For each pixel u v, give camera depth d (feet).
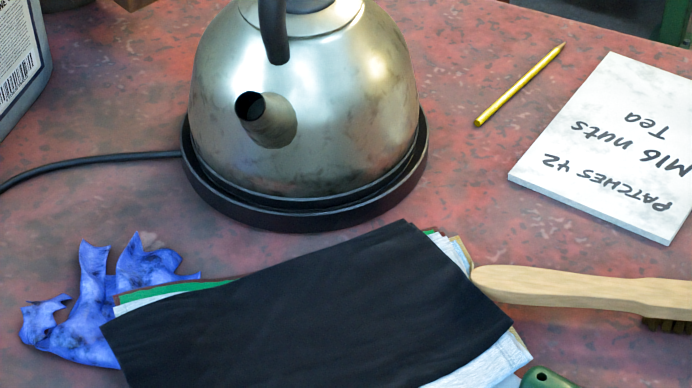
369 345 2.931
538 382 2.777
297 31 3.025
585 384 2.885
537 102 3.657
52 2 3.976
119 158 3.453
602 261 3.177
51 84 3.727
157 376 2.828
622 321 3.027
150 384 2.817
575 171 3.398
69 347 2.908
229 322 2.983
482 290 2.972
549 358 2.942
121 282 3.061
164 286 3.043
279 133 2.997
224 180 3.254
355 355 2.909
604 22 8.871
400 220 3.283
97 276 3.114
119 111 3.632
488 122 3.589
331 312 3.008
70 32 3.924
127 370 2.832
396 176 3.342
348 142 3.114
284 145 3.081
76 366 2.929
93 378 2.902
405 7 4.021
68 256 3.196
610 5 9.029
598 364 2.929
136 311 2.945
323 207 3.229
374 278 3.090
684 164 3.418
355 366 2.885
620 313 3.046
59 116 3.615
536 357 2.945
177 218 3.298
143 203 3.342
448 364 2.875
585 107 3.603
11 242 3.234
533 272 2.990
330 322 2.984
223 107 3.116
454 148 3.505
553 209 3.320
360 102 3.081
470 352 2.891
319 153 3.107
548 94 3.685
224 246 3.221
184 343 2.885
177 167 3.449
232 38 3.106
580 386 2.881
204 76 3.163
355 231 3.260
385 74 3.126
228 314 3.002
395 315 3.000
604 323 3.023
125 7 3.684
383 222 3.285
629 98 3.633
